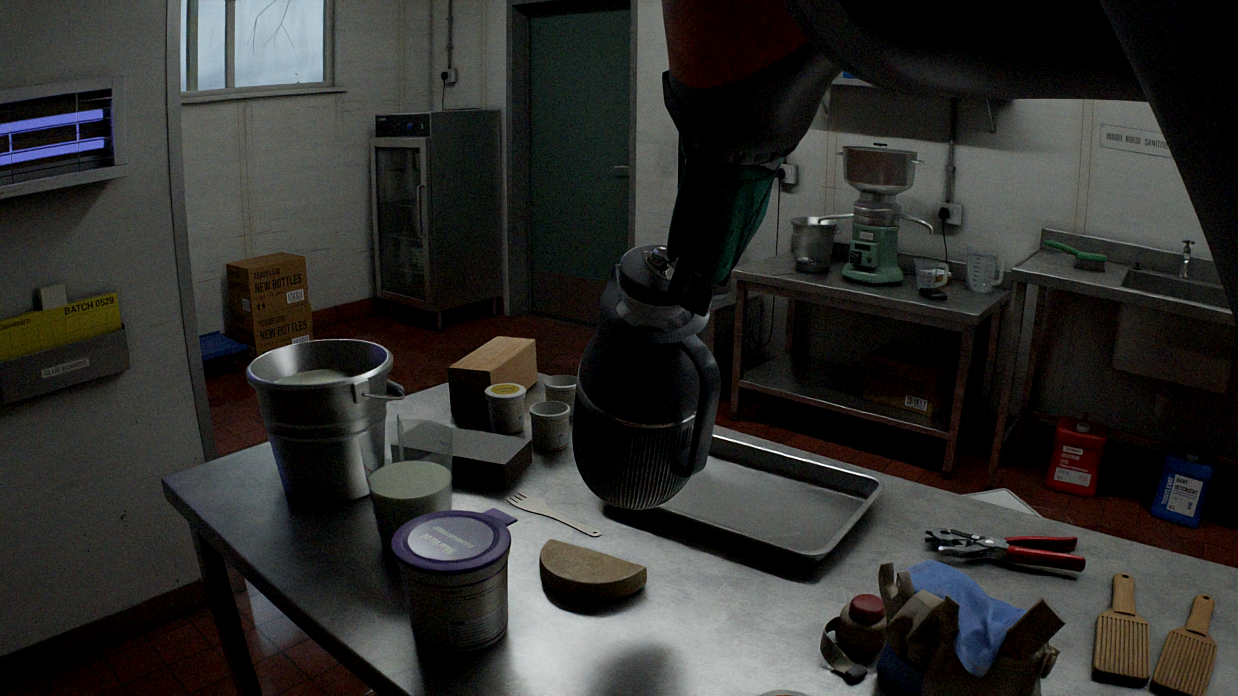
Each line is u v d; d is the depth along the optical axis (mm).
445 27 5195
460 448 1229
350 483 1119
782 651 822
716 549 1031
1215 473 2779
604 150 4770
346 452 1098
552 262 5249
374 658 794
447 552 801
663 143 4305
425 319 5316
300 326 4577
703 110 497
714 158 562
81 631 1827
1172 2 73
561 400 1431
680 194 575
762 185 592
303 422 1058
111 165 1655
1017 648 630
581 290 5140
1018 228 3207
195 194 4227
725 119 494
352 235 5180
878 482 1142
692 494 1176
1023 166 3126
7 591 1636
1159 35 80
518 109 5013
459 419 1442
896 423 3181
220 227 4406
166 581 2052
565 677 783
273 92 4450
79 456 1794
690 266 611
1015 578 927
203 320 4433
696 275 643
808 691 756
